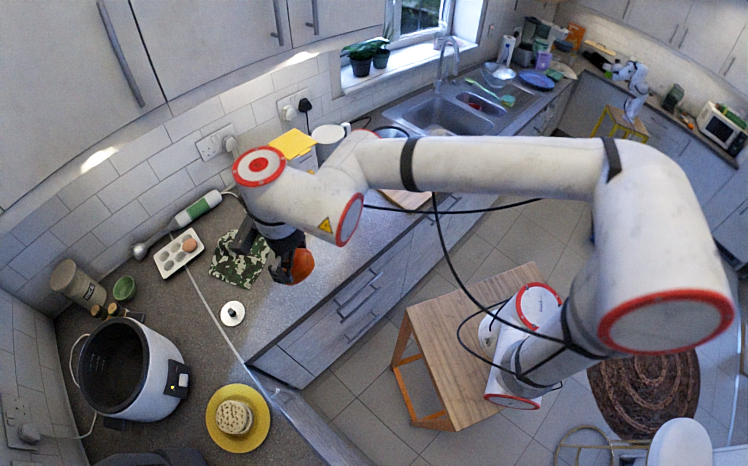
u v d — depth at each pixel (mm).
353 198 370
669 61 1923
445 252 453
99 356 494
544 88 1721
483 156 334
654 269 154
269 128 1045
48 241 549
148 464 307
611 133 2003
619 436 1141
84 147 367
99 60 316
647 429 1129
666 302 142
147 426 507
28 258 503
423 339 711
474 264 1926
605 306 186
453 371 658
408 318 761
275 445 539
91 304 650
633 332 179
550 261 1950
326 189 375
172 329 691
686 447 550
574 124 2676
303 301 788
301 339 900
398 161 387
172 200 877
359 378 1443
